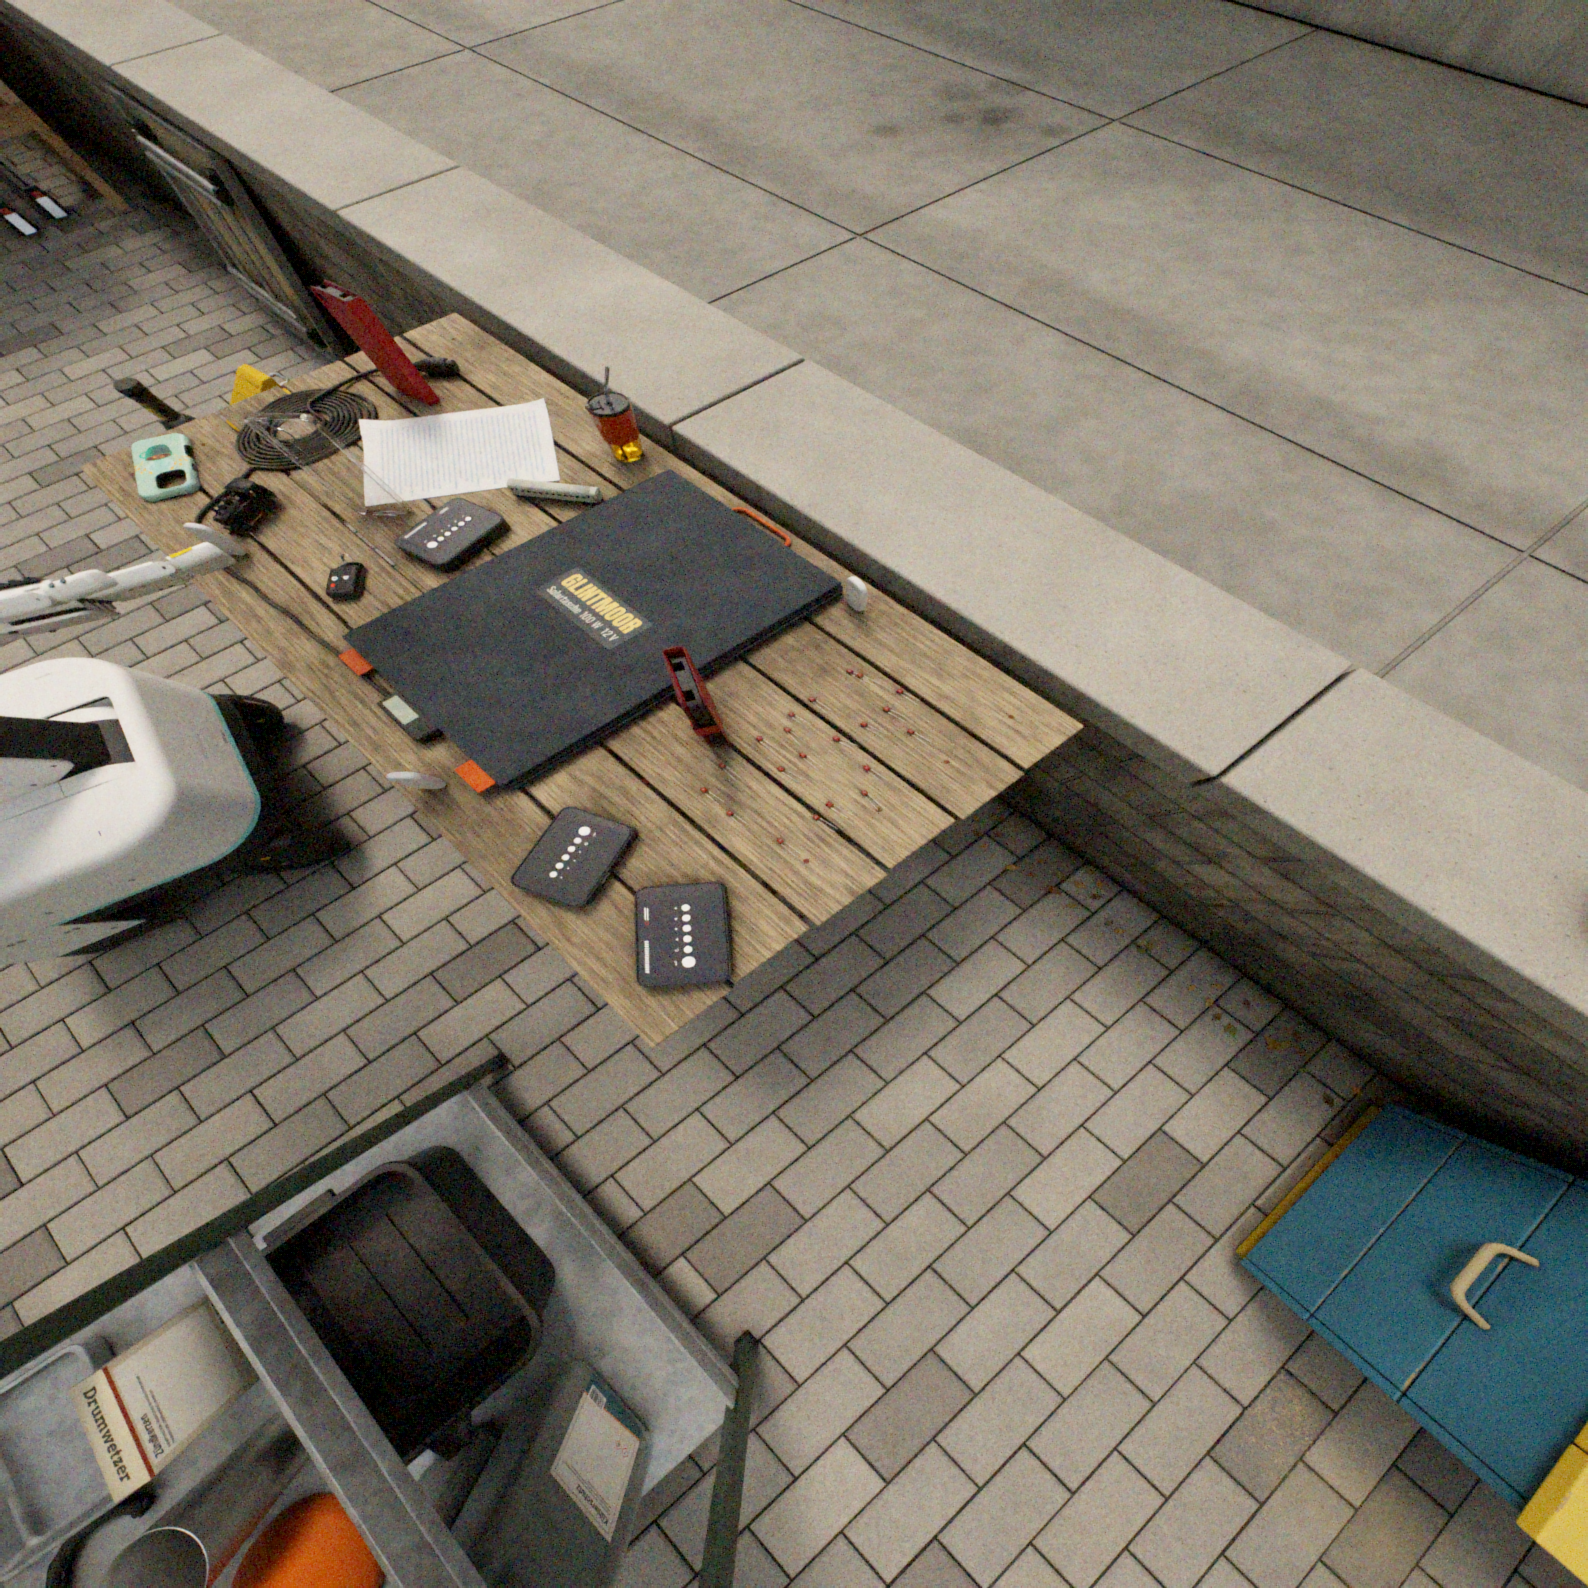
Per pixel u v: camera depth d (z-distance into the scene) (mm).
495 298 908
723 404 818
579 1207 842
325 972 1060
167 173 1407
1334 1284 758
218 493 761
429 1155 832
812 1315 874
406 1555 433
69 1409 476
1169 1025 1013
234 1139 965
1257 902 800
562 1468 647
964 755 616
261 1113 979
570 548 697
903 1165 942
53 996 1050
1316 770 611
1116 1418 829
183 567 363
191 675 1290
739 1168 943
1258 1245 860
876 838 584
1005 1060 1002
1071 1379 844
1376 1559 776
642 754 620
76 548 1423
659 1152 952
